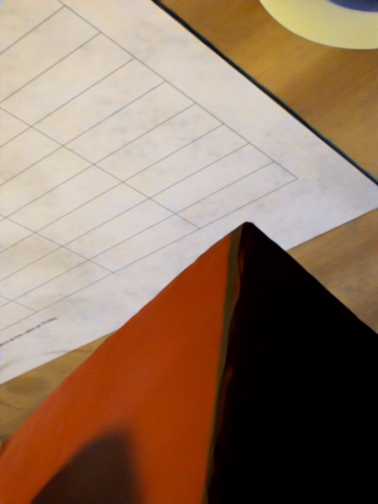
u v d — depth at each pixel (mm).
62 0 207
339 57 229
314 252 306
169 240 293
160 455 83
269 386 86
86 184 265
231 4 212
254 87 235
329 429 89
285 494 79
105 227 284
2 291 312
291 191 274
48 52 220
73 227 283
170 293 107
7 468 119
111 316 332
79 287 314
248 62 228
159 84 232
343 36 196
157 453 84
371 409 98
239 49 224
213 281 99
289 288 99
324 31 194
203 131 248
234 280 95
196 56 224
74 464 99
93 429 101
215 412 80
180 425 84
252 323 90
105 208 276
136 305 327
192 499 74
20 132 244
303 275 104
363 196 279
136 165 259
